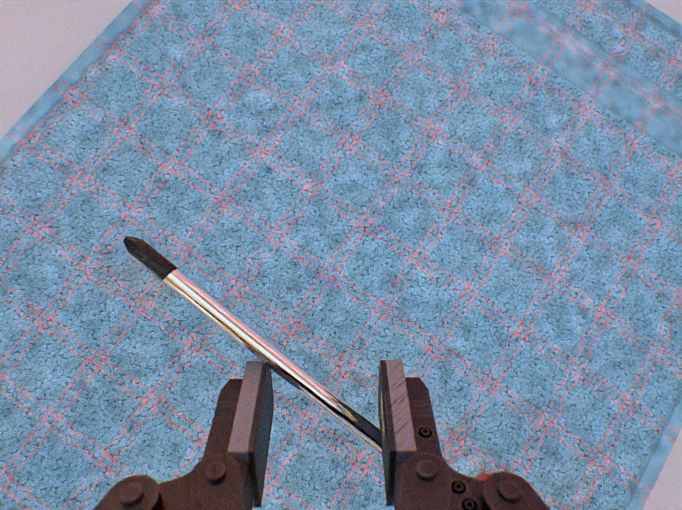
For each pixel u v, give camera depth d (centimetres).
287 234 28.1
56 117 28.4
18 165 27.6
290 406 26.2
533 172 30.2
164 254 27.3
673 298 29.4
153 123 28.8
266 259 27.7
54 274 26.6
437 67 31.2
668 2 34.3
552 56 32.1
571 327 28.4
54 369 25.6
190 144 28.7
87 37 30.0
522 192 29.9
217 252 27.6
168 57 29.8
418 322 27.7
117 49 29.6
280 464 25.6
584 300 28.8
